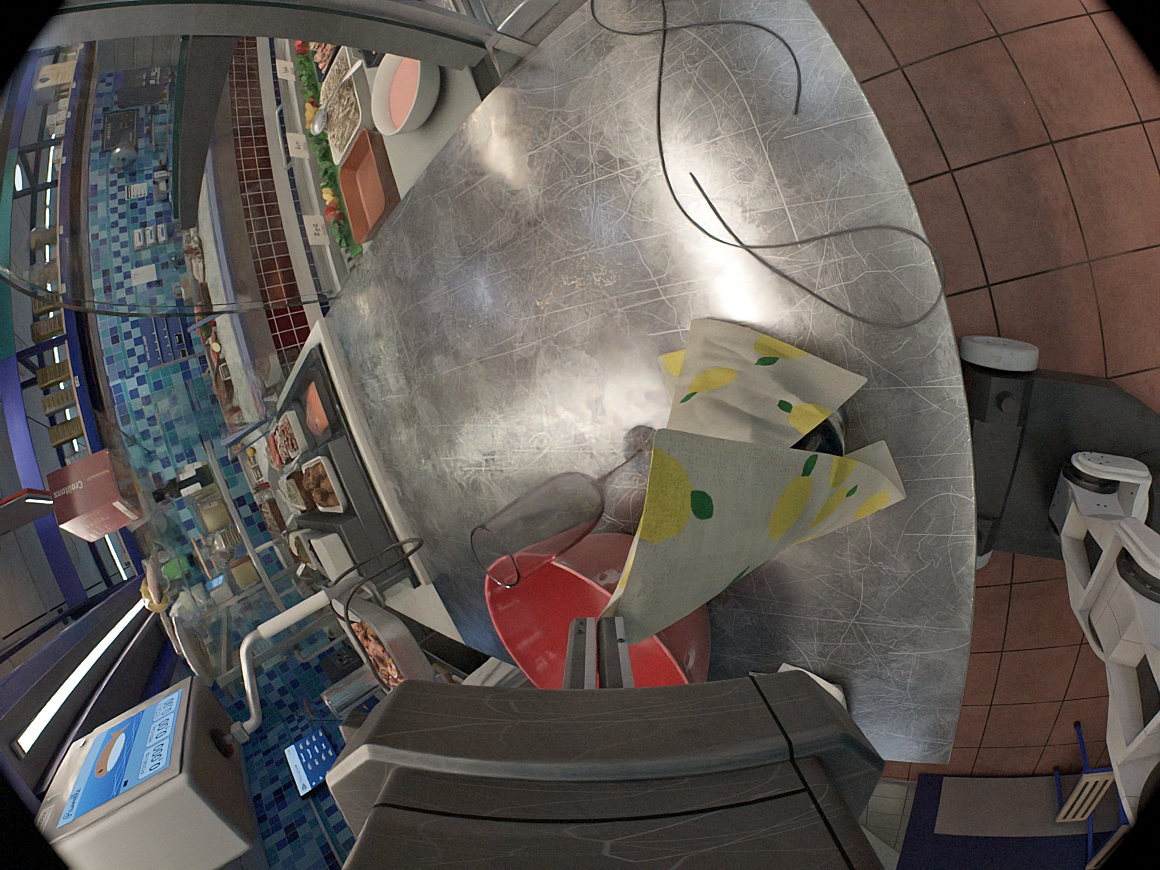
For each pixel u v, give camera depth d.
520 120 0.396
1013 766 0.872
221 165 1.759
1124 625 0.249
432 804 0.051
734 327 0.325
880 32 0.626
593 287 0.421
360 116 0.618
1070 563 0.440
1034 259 0.624
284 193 2.093
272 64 1.950
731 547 0.169
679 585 0.156
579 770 0.059
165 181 3.130
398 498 0.959
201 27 0.152
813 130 0.244
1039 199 0.562
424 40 0.295
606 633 0.129
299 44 0.705
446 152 0.481
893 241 0.241
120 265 2.864
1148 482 0.372
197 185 0.316
